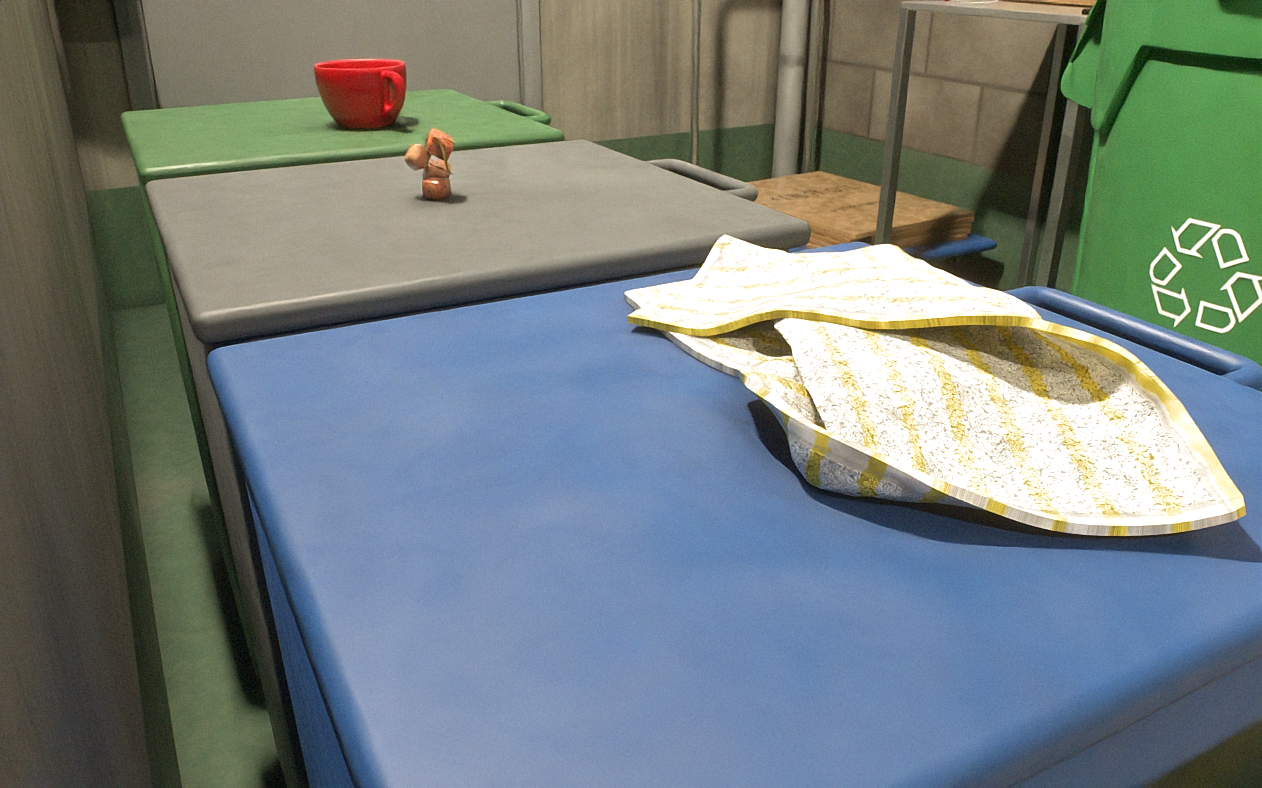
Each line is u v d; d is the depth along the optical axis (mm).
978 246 2407
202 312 556
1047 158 2312
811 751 253
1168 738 310
